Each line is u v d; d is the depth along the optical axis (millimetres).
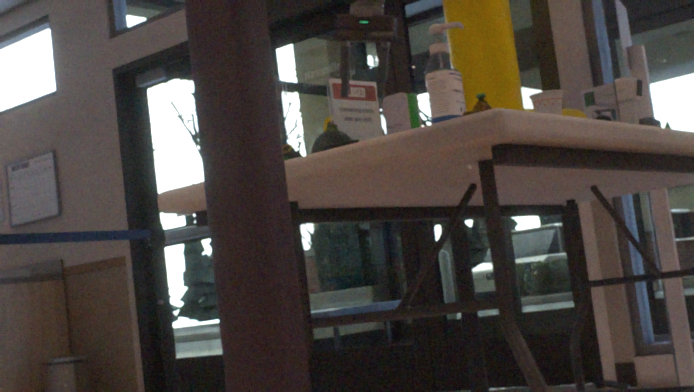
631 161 1878
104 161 6658
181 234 6205
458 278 3735
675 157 2035
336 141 2047
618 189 2727
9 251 7330
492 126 1491
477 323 3714
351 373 5474
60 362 6368
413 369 5221
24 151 7223
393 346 5301
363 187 1917
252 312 1252
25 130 7218
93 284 6717
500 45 1792
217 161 1284
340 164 1671
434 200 2373
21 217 7221
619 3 3515
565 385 4708
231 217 1271
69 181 6892
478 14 1793
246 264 1259
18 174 7248
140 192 6549
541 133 1565
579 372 2895
